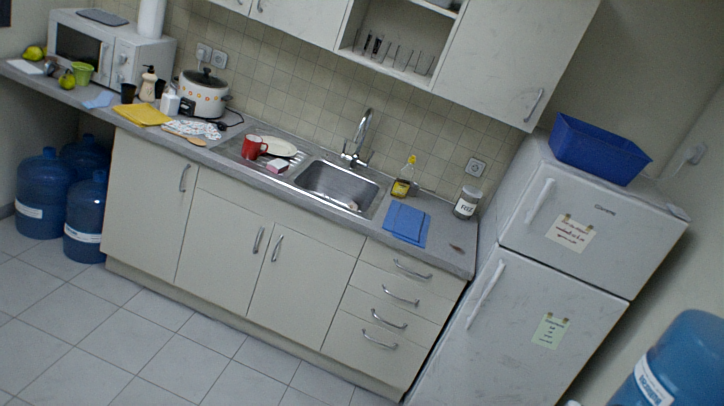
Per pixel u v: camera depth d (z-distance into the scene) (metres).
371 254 2.161
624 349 1.989
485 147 2.451
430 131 2.485
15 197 2.582
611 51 2.178
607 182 1.839
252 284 2.373
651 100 2.213
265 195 2.175
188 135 2.239
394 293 2.208
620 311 1.921
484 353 2.135
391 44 2.351
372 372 2.402
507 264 1.958
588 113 2.293
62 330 2.226
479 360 2.154
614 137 2.027
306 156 2.495
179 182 2.253
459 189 2.562
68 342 2.185
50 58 2.317
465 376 2.202
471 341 2.127
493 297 2.025
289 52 2.502
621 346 2.019
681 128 2.227
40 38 2.447
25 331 2.160
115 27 2.365
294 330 2.417
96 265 2.637
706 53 2.100
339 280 2.250
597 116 2.289
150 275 2.588
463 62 2.020
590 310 1.948
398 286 2.190
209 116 2.435
